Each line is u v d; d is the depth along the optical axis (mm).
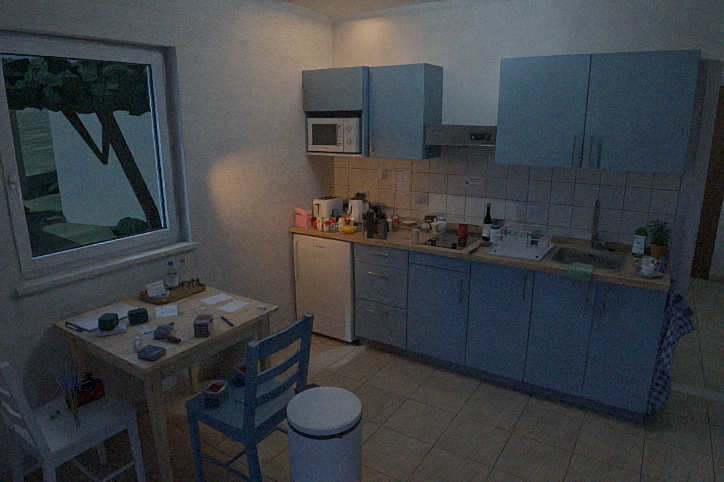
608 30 2808
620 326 2594
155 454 2461
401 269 3303
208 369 3219
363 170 3984
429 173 3665
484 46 3231
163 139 2793
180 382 3030
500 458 2440
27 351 2223
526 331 2901
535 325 2862
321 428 1761
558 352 2818
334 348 3660
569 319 2742
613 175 2968
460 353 3187
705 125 2634
